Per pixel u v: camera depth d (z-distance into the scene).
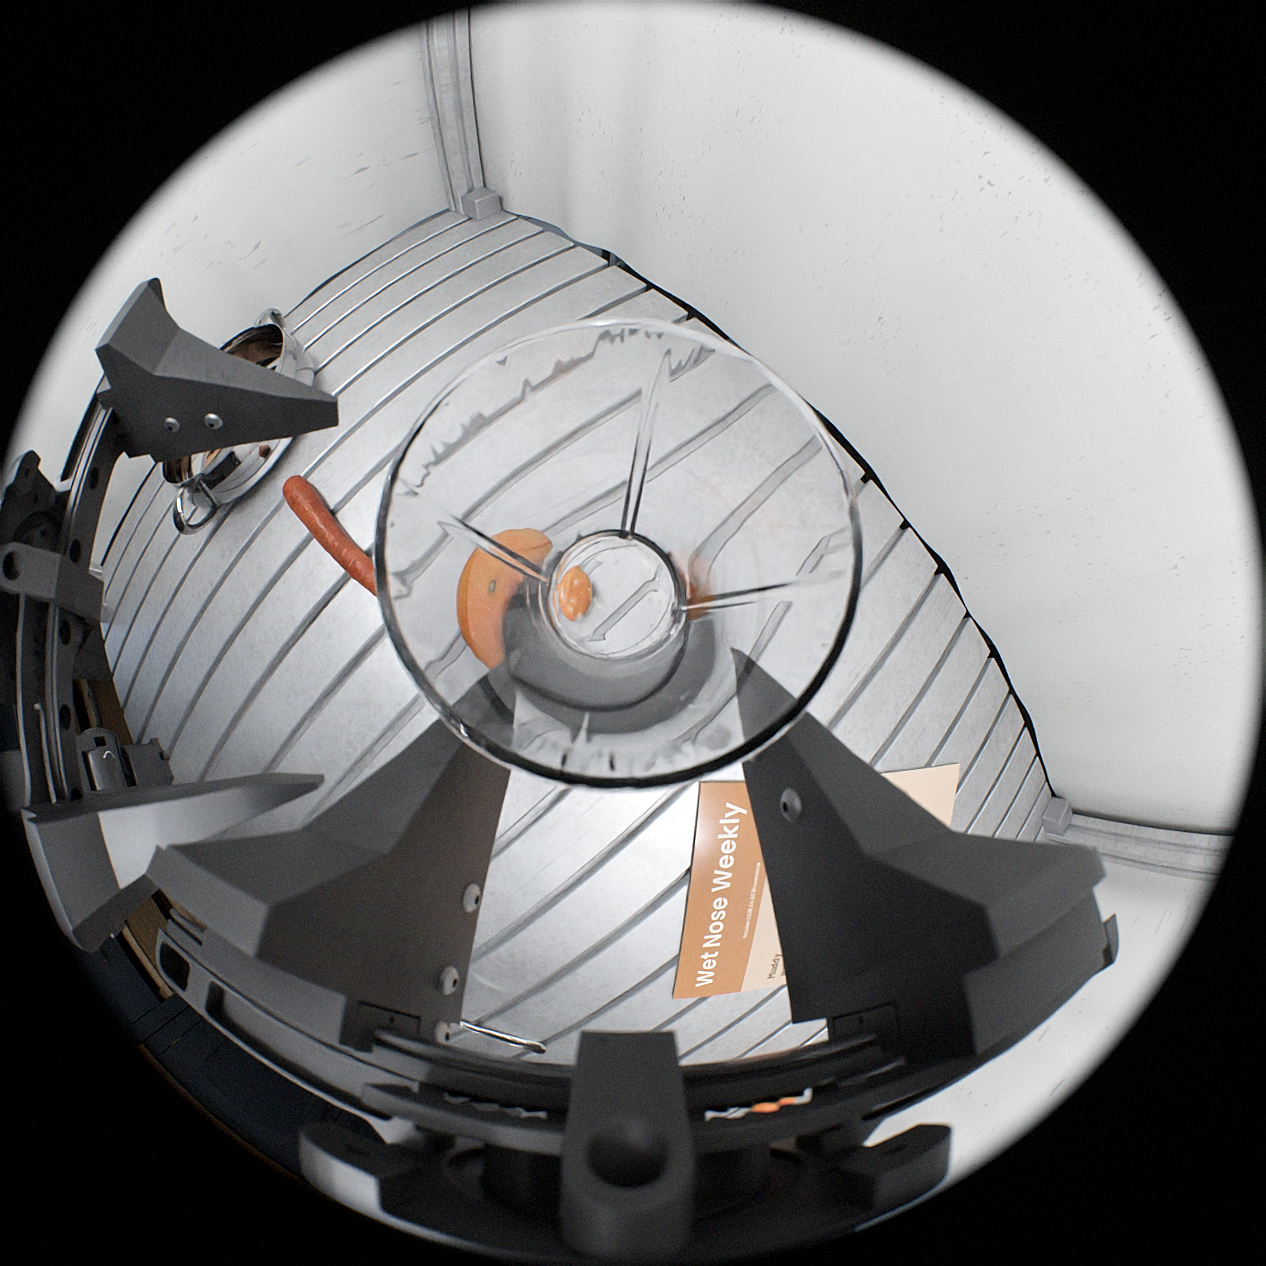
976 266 0.118
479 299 0.326
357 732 0.279
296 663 0.279
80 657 0.342
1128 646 0.165
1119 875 0.171
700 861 0.287
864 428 0.313
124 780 0.166
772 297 0.266
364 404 0.305
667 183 0.216
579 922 0.278
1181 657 0.101
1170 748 0.122
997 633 0.322
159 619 0.263
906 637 0.326
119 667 0.245
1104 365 0.080
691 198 0.221
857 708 0.315
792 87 0.069
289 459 0.294
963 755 0.321
